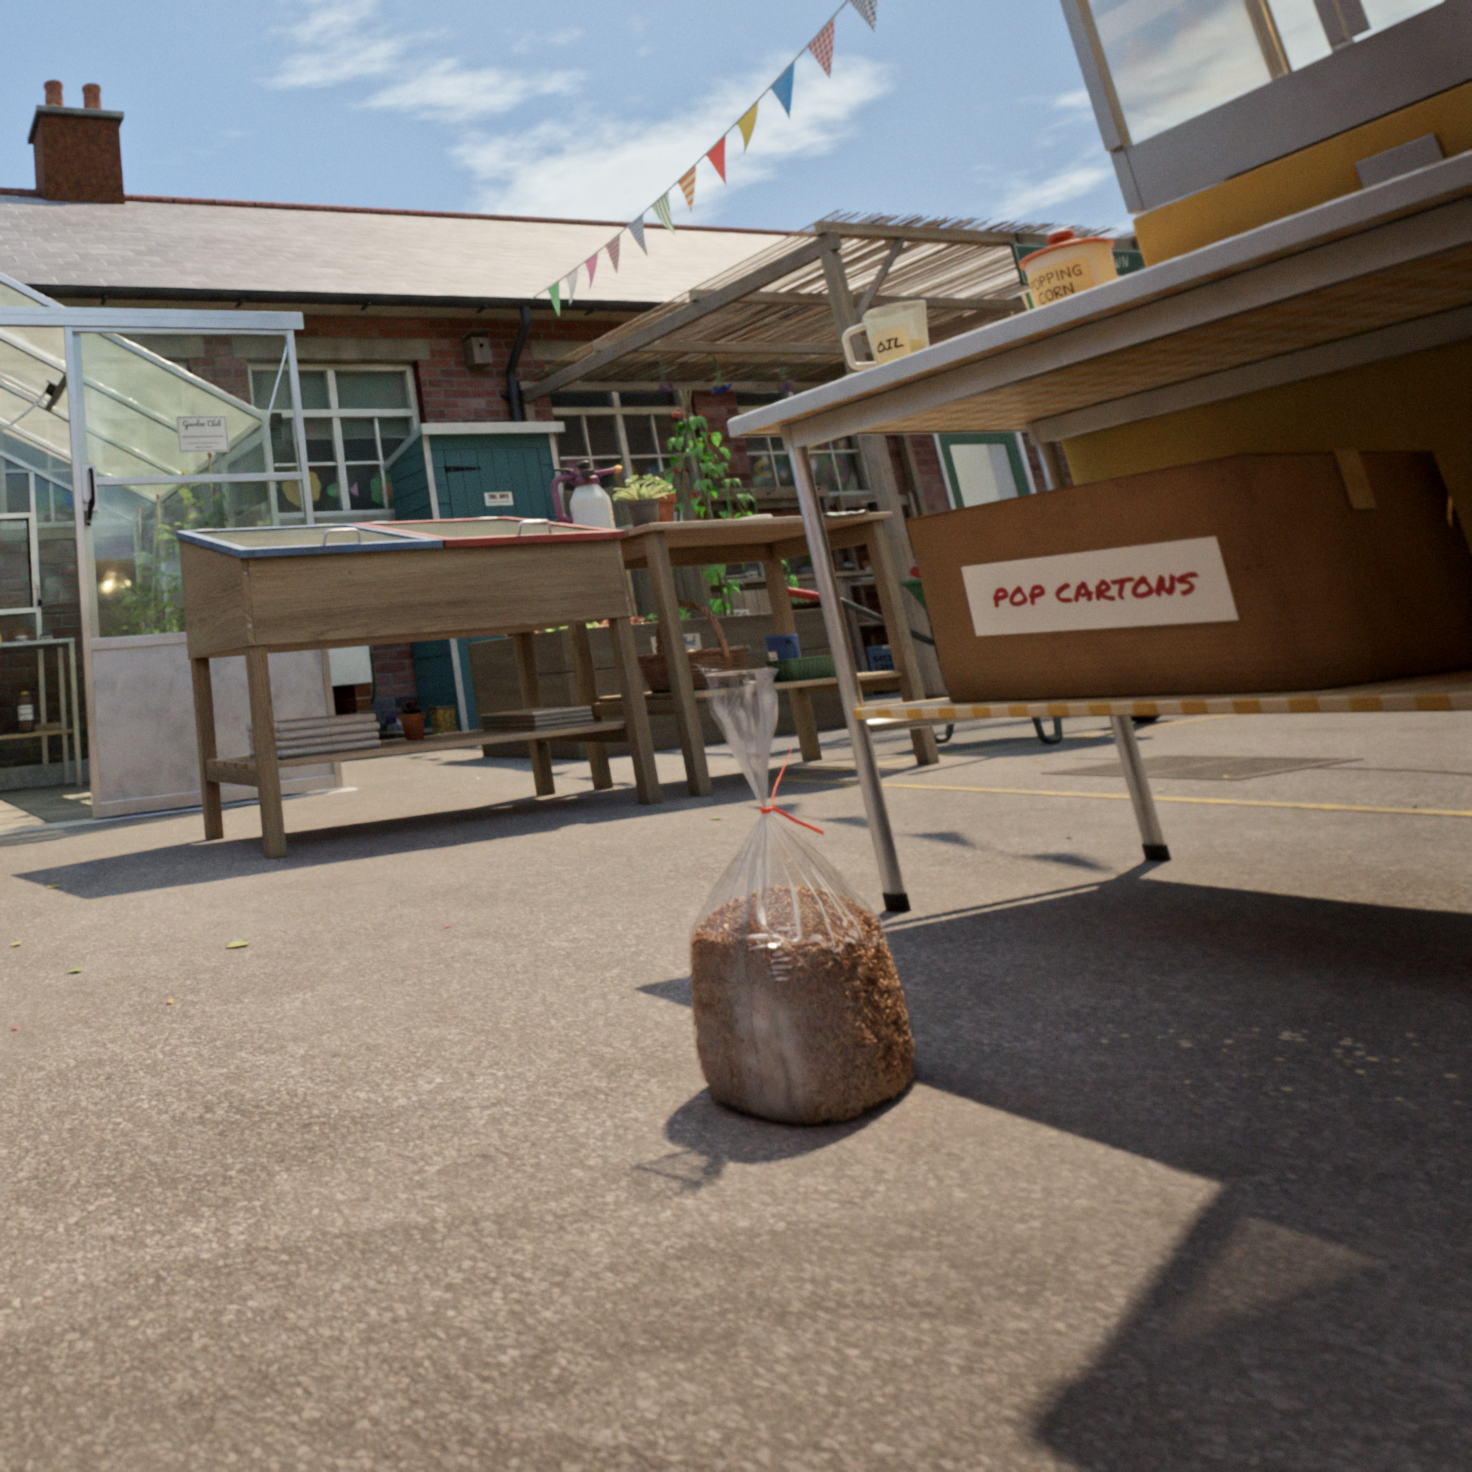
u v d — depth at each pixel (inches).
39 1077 47.27
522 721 123.76
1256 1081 35.62
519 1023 48.50
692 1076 40.51
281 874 94.85
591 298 324.14
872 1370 23.27
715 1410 22.49
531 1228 30.54
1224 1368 22.33
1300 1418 20.77
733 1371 23.66
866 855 79.10
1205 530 49.90
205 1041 50.12
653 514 131.95
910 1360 23.48
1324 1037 38.67
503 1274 28.33
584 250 429.55
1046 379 63.05
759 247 495.49
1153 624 51.71
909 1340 24.15
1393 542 51.02
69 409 170.39
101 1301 28.84
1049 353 53.60
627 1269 28.03
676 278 378.75
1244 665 48.57
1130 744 70.11
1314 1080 35.29
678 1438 21.78
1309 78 44.53
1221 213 47.46
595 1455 21.53
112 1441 23.27
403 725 126.53
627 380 331.97
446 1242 30.21
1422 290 51.68
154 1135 39.68
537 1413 22.90
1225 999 43.32
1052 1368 22.81
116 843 128.00
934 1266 26.89
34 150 455.99
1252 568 48.32
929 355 57.35
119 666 163.16
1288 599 47.17
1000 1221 28.65
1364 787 87.87
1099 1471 19.94
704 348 296.58
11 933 79.81
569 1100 39.34
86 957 69.66
